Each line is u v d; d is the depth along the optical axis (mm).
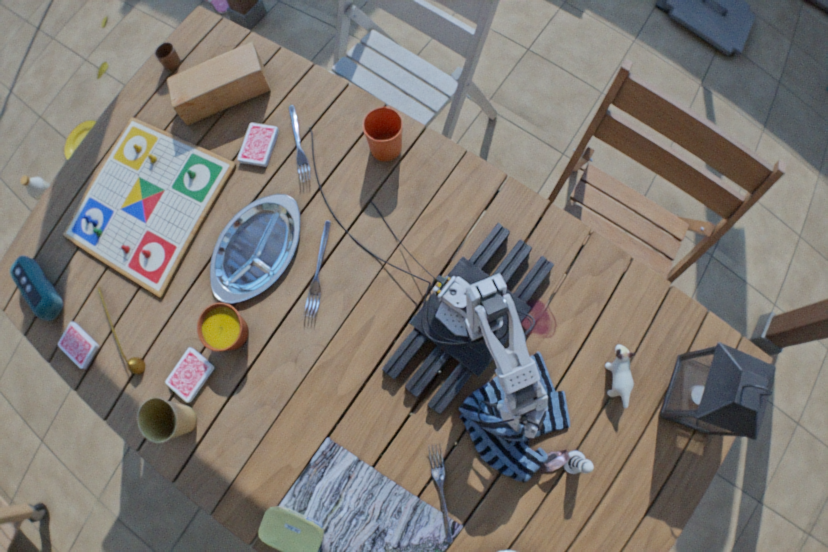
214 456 998
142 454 997
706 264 1831
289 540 919
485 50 2024
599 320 1051
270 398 1023
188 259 1085
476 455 997
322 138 1139
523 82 1991
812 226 1862
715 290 1810
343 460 995
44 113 2011
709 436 994
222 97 1109
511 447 989
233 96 1123
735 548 1600
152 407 929
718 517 1631
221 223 1101
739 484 1654
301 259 1082
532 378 782
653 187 1896
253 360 1041
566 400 1017
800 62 2043
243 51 1094
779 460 1666
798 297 1799
